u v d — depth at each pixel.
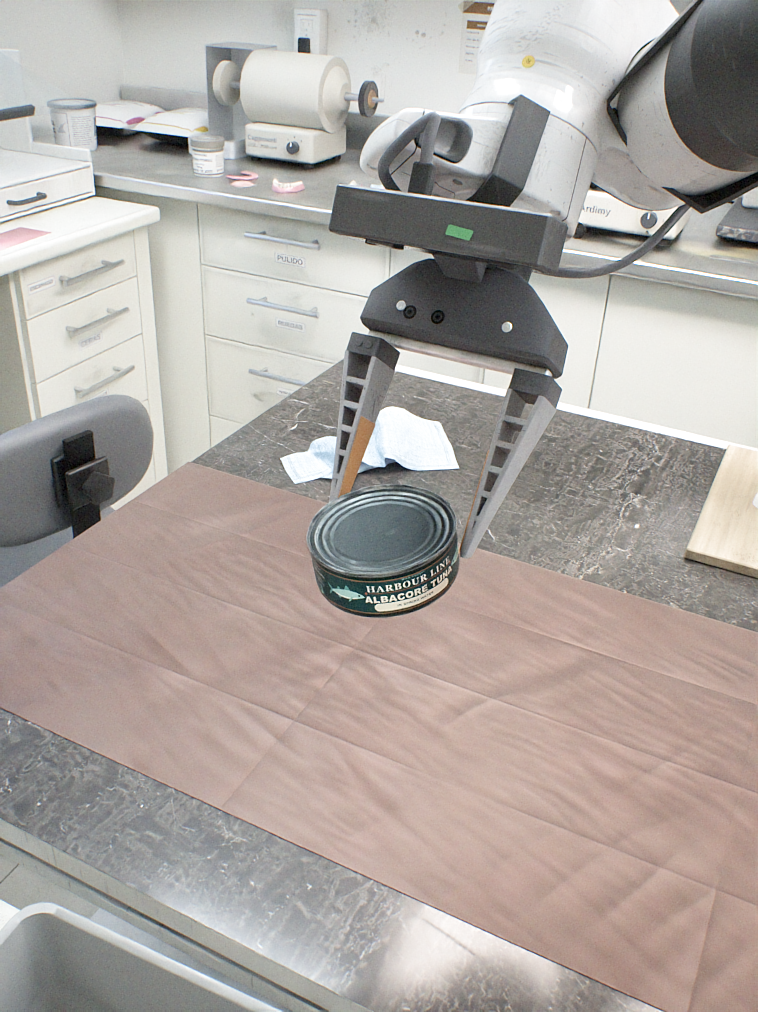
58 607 0.916
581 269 0.629
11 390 1.856
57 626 0.891
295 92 2.045
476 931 0.634
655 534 1.077
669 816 0.724
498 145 0.510
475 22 2.107
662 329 1.662
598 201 1.693
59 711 0.794
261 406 2.142
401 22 2.180
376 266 1.854
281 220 1.900
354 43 2.250
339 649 0.879
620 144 0.553
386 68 2.244
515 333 0.518
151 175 2.002
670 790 0.747
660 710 0.826
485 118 0.511
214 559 0.997
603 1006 0.591
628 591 0.979
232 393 2.162
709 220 1.866
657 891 0.665
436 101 2.228
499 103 0.519
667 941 0.631
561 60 0.517
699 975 0.611
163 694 0.818
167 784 0.731
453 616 0.930
